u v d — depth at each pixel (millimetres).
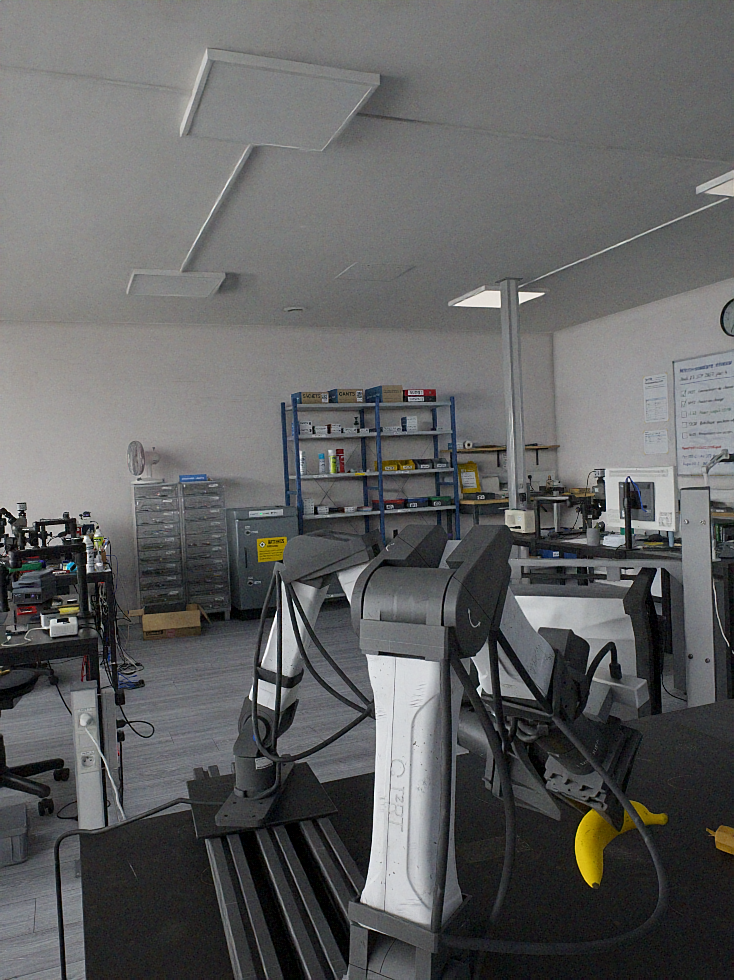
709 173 3723
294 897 890
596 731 844
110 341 6592
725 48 2570
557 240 4750
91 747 2472
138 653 5514
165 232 4234
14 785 2974
